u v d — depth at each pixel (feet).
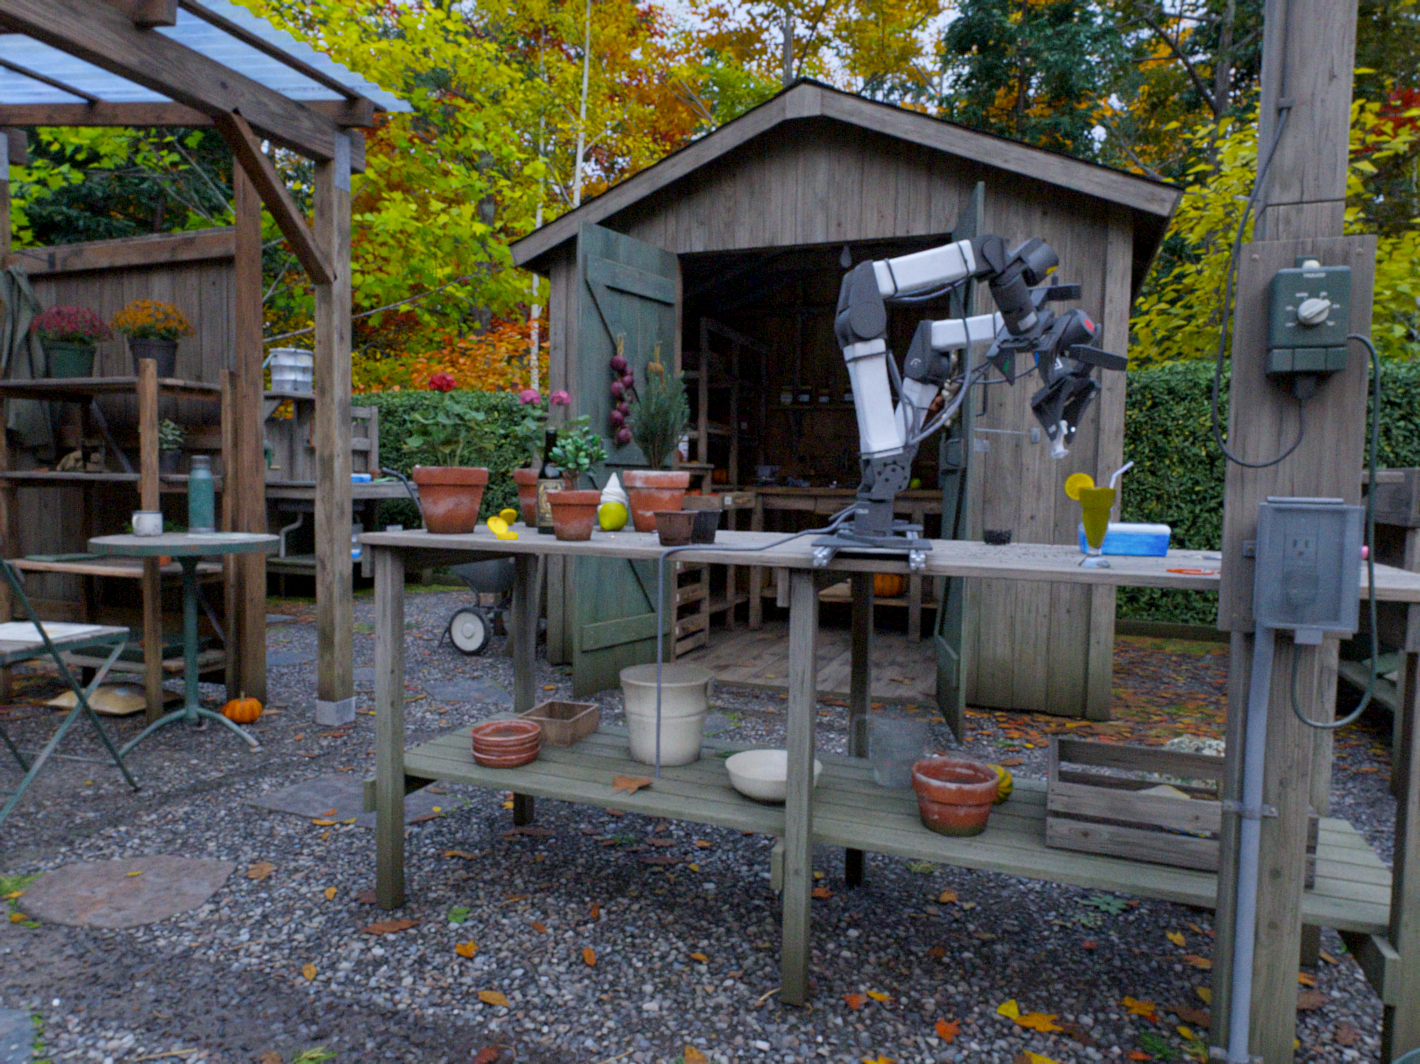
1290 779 3.920
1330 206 3.763
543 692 12.646
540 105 49.763
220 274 11.393
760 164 12.794
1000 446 11.837
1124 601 18.520
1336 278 3.592
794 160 12.619
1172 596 18.161
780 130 12.668
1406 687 4.176
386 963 5.616
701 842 7.476
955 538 10.684
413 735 10.411
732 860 7.200
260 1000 5.164
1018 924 6.247
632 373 12.080
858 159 12.303
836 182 12.426
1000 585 11.925
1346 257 3.703
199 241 11.320
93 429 12.172
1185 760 5.665
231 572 11.233
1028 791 6.041
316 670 13.766
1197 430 17.880
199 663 10.848
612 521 6.806
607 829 7.778
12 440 12.196
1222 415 17.966
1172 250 94.965
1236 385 3.866
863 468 5.127
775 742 10.453
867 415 4.972
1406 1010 4.142
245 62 9.850
